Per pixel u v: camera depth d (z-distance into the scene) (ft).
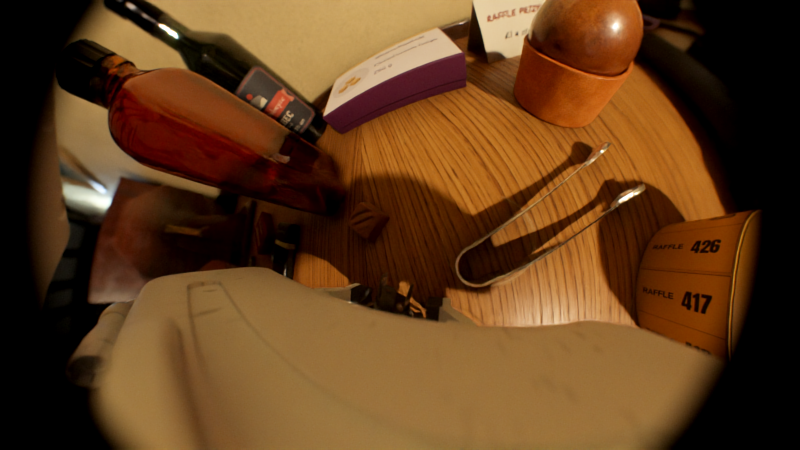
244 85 0.316
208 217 0.664
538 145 0.256
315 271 0.489
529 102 0.250
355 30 0.441
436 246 0.328
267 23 0.296
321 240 0.505
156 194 0.381
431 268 0.321
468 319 0.174
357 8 0.343
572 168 0.210
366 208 0.380
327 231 0.499
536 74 0.182
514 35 0.252
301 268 0.532
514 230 0.258
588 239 0.175
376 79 0.394
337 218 0.489
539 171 0.250
